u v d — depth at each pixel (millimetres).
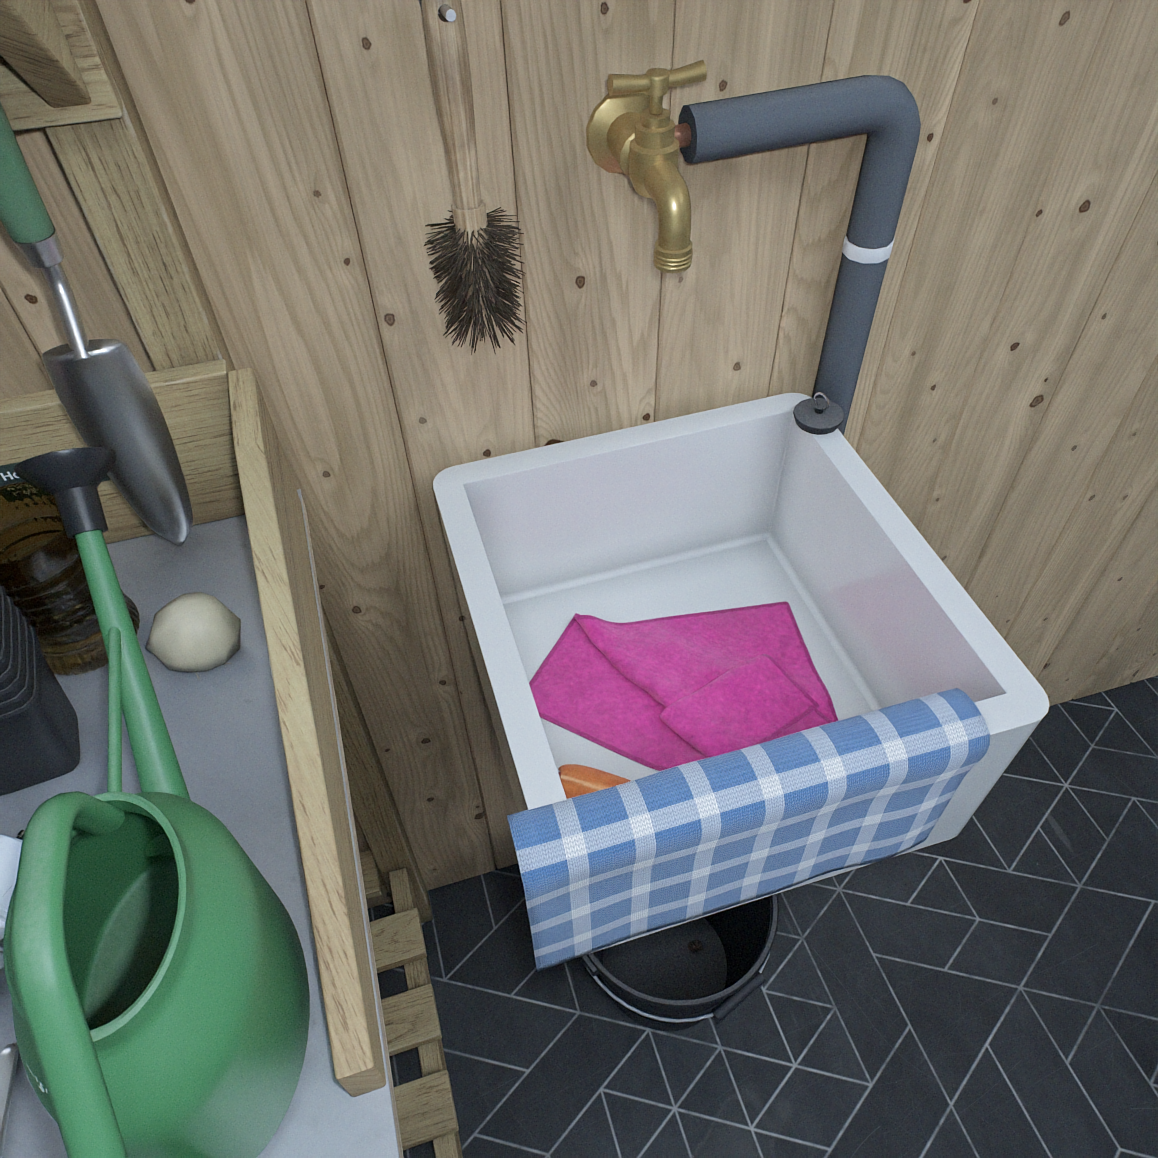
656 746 843
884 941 1443
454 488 835
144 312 632
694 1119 1290
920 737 643
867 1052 1340
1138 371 1077
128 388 589
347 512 877
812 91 681
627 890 665
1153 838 1546
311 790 506
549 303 776
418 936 1238
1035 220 871
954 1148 1262
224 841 448
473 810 1364
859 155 764
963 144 787
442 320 758
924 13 695
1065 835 1552
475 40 616
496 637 720
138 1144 378
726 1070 1329
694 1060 1338
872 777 638
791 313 862
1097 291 963
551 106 661
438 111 603
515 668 699
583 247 748
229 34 575
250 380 654
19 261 634
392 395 800
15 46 442
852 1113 1291
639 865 634
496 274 664
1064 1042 1345
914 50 714
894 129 709
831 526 876
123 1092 369
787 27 672
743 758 636
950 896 1487
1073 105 797
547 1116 1297
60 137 545
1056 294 949
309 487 842
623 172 708
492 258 686
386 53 607
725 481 941
